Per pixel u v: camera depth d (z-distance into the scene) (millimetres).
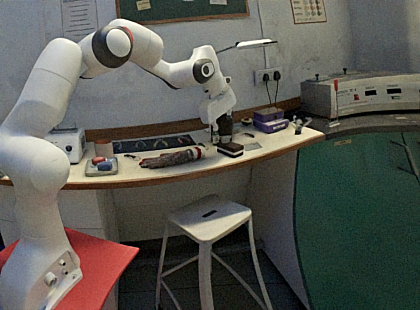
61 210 827
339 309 759
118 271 439
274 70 1298
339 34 1312
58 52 555
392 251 761
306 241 772
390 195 768
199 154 898
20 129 502
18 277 365
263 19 1332
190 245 1263
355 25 1279
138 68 1365
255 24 1347
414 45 1035
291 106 1293
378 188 771
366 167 776
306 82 1120
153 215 1321
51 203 443
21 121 503
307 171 787
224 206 824
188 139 1137
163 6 1362
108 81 1369
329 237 769
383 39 1136
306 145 773
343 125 808
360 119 838
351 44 1304
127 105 1359
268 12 1346
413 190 767
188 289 933
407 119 805
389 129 758
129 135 1331
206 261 620
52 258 406
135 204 1281
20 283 356
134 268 1115
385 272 759
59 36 1391
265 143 892
